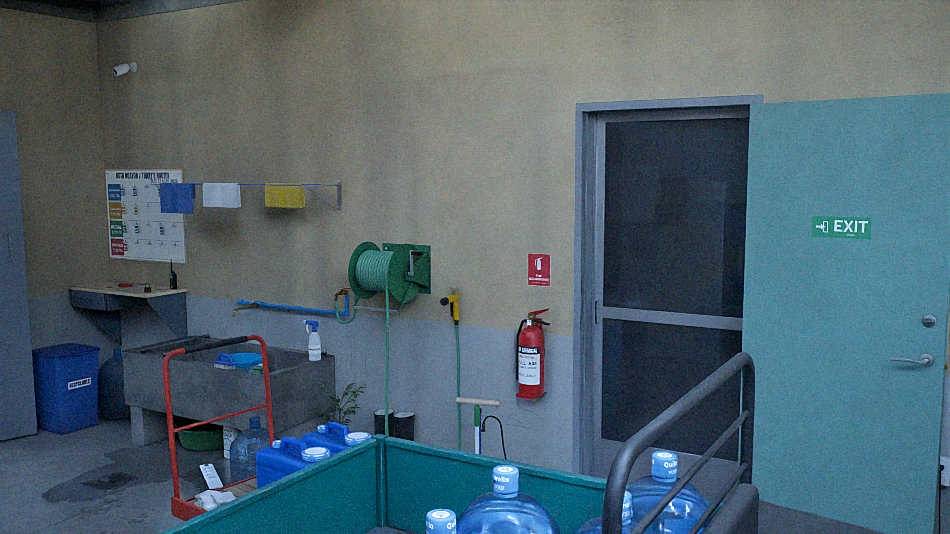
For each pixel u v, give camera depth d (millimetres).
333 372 5171
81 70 5979
